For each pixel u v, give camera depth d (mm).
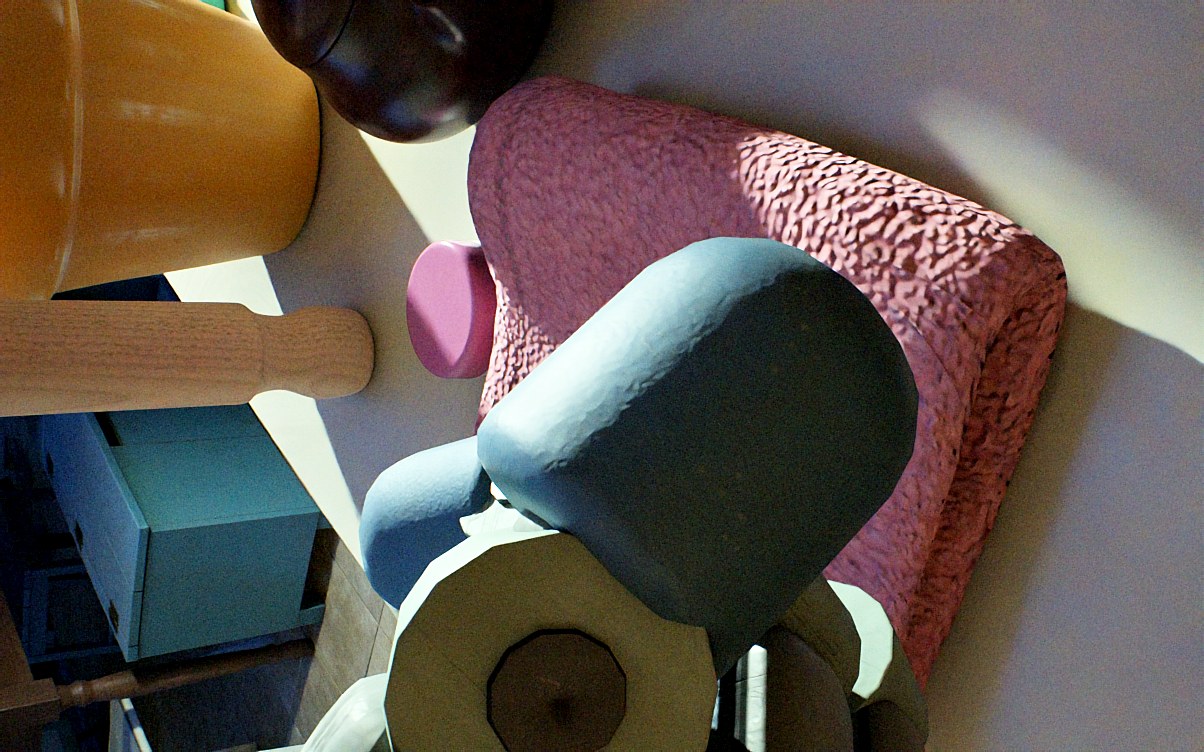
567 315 242
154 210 331
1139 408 177
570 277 233
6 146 278
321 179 379
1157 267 173
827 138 218
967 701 205
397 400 350
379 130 275
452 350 280
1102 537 183
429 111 264
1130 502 179
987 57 191
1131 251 175
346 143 363
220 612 2222
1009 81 188
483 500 79
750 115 232
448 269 278
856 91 212
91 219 315
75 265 326
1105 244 179
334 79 262
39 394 279
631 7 256
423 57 250
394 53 251
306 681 2564
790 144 193
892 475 50
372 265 356
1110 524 182
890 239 174
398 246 342
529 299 249
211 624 2223
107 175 311
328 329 345
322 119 375
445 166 319
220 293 457
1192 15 165
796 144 194
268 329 332
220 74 338
